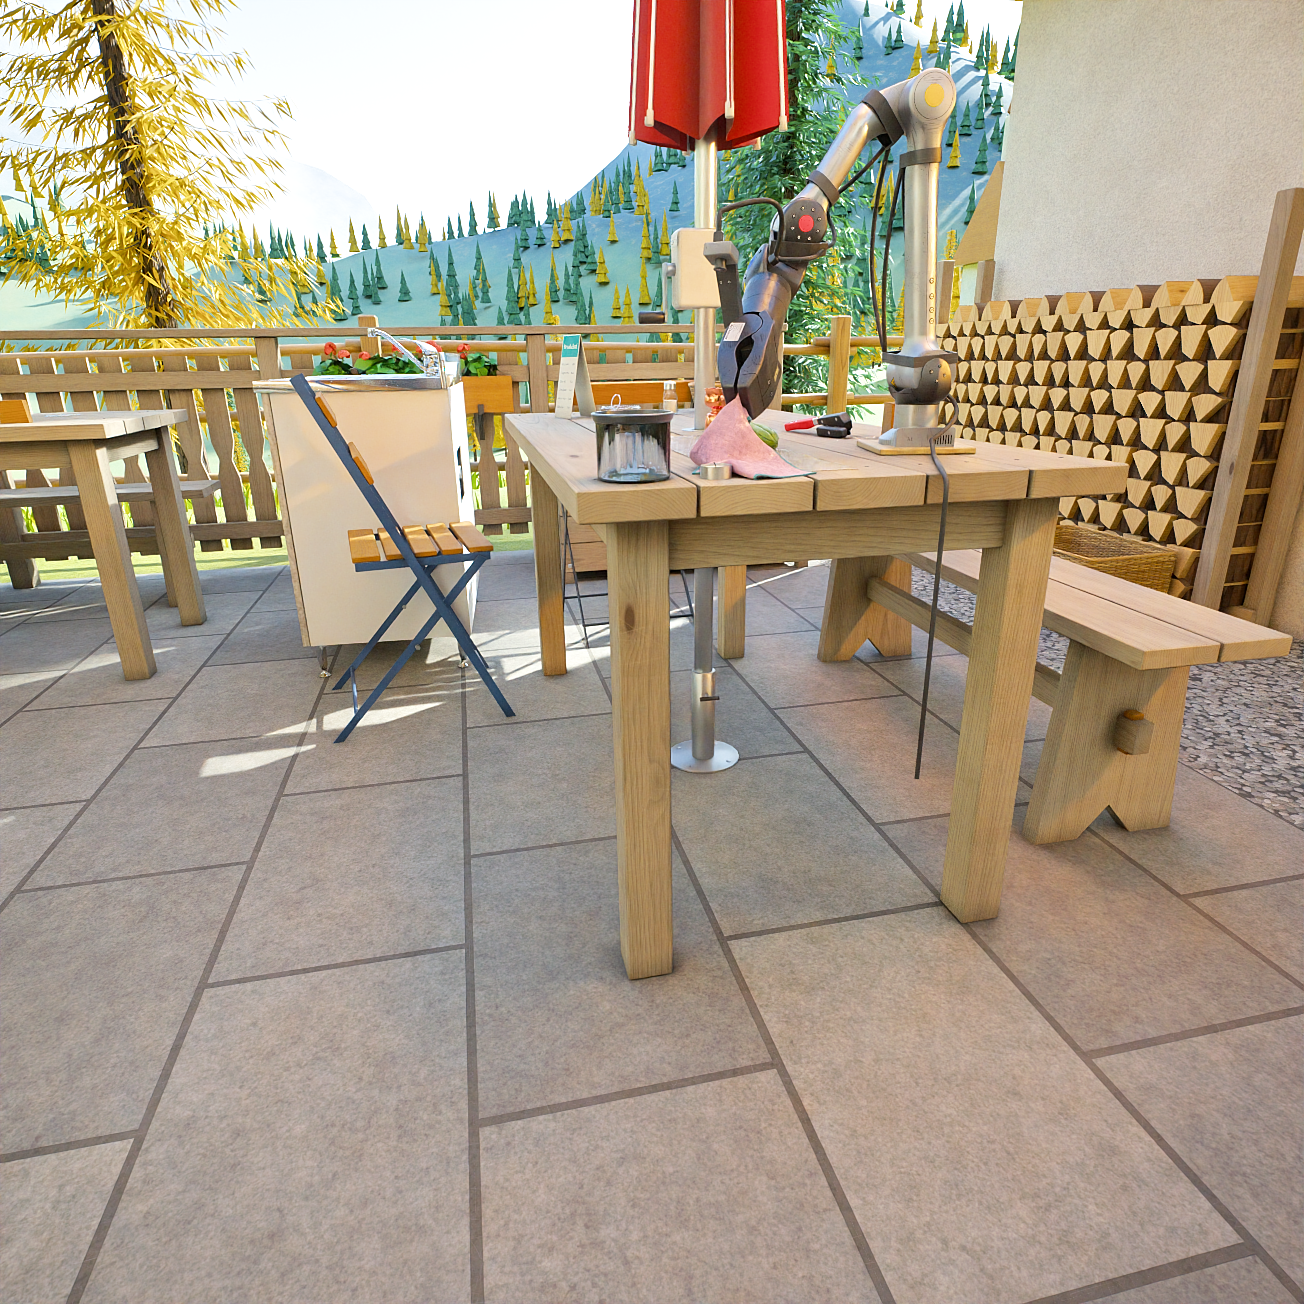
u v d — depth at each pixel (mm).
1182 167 2943
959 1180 943
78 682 2482
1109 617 1447
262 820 1713
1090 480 1082
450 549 2019
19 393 3371
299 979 1268
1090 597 1567
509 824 1682
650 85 1414
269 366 3483
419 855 1582
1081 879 1476
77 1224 911
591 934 1357
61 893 1486
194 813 1744
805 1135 1001
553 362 3782
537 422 1985
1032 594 1185
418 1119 1031
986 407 3628
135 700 2340
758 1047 1129
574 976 1265
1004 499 1067
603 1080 1082
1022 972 1257
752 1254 869
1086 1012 1179
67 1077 1100
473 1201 929
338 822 1701
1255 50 2646
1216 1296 823
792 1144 990
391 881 1504
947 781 1822
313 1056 1127
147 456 2799
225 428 3577
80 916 1423
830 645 2529
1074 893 1439
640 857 1184
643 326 3741
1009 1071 1085
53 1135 1017
